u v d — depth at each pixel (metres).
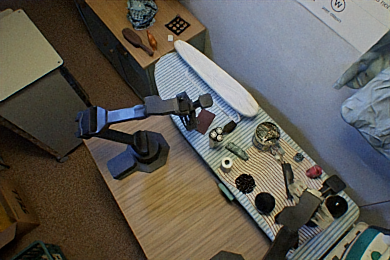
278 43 1.117
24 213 1.751
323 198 0.751
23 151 2.053
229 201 1.244
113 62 2.175
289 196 1.094
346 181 1.313
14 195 1.792
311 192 0.758
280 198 1.090
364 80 0.849
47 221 1.869
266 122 1.115
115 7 1.530
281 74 1.223
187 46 1.234
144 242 1.173
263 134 1.181
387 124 0.791
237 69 1.512
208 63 1.201
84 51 2.405
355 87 0.891
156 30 1.474
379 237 0.988
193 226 1.201
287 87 1.245
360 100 0.807
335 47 0.905
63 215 1.885
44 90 1.383
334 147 1.230
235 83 1.165
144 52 1.418
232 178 1.117
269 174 1.125
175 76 1.298
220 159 1.148
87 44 2.434
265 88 1.398
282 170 1.129
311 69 1.055
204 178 1.281
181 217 1.214
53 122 1.612
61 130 1.721
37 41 1.364
